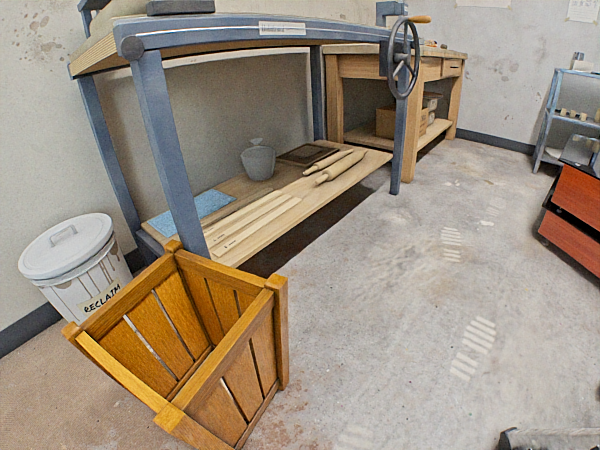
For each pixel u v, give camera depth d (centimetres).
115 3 47.2
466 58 200.8
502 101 208.5
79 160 81.3
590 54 146.8
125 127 90.8
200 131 117.1
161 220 99.8
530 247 111.3
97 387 67.7
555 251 107.3
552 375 62.9
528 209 138.4
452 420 58.7
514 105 203.4
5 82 55.6
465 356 73.3
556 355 67.7
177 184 52.5
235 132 132.3
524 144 212.4
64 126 73.7
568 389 58.4
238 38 51.1
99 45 41.7
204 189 129.4
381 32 91.8
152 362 57.2
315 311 92.7
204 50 85.9
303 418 63.2
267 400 62.6
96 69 63.8
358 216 140.1
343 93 190.9
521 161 200.6
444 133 257.5
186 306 65.8
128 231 104.8
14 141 62.9
